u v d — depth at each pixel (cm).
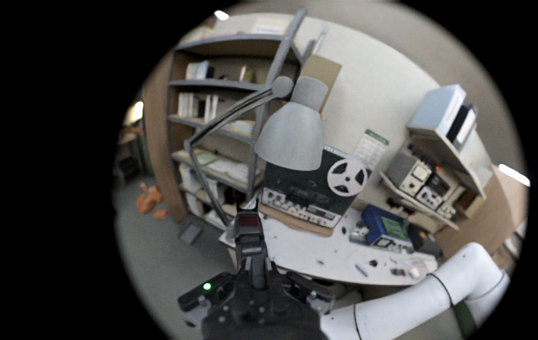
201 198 85.9
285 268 48.3
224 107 57.2
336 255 63.3
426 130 50.5
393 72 51.0
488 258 10.8
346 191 57.9
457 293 11.7
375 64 50.3
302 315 6.2
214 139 85.5
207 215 101.4
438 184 59.2
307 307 7.1
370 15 40.1
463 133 39.6
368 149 83.0
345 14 47.5
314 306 7.9
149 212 70.8
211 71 47.1
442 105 38.9
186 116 51.3
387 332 14.0
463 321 69.1
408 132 71.9
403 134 73.4
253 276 12.8
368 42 41.6
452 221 79.4
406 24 33.6
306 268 51.3
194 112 53.9
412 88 54.2
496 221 50.2
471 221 79.9
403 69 48.1
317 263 55.4
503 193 46.6
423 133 57.8
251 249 17.2
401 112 65.3
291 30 25.8
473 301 9.0
